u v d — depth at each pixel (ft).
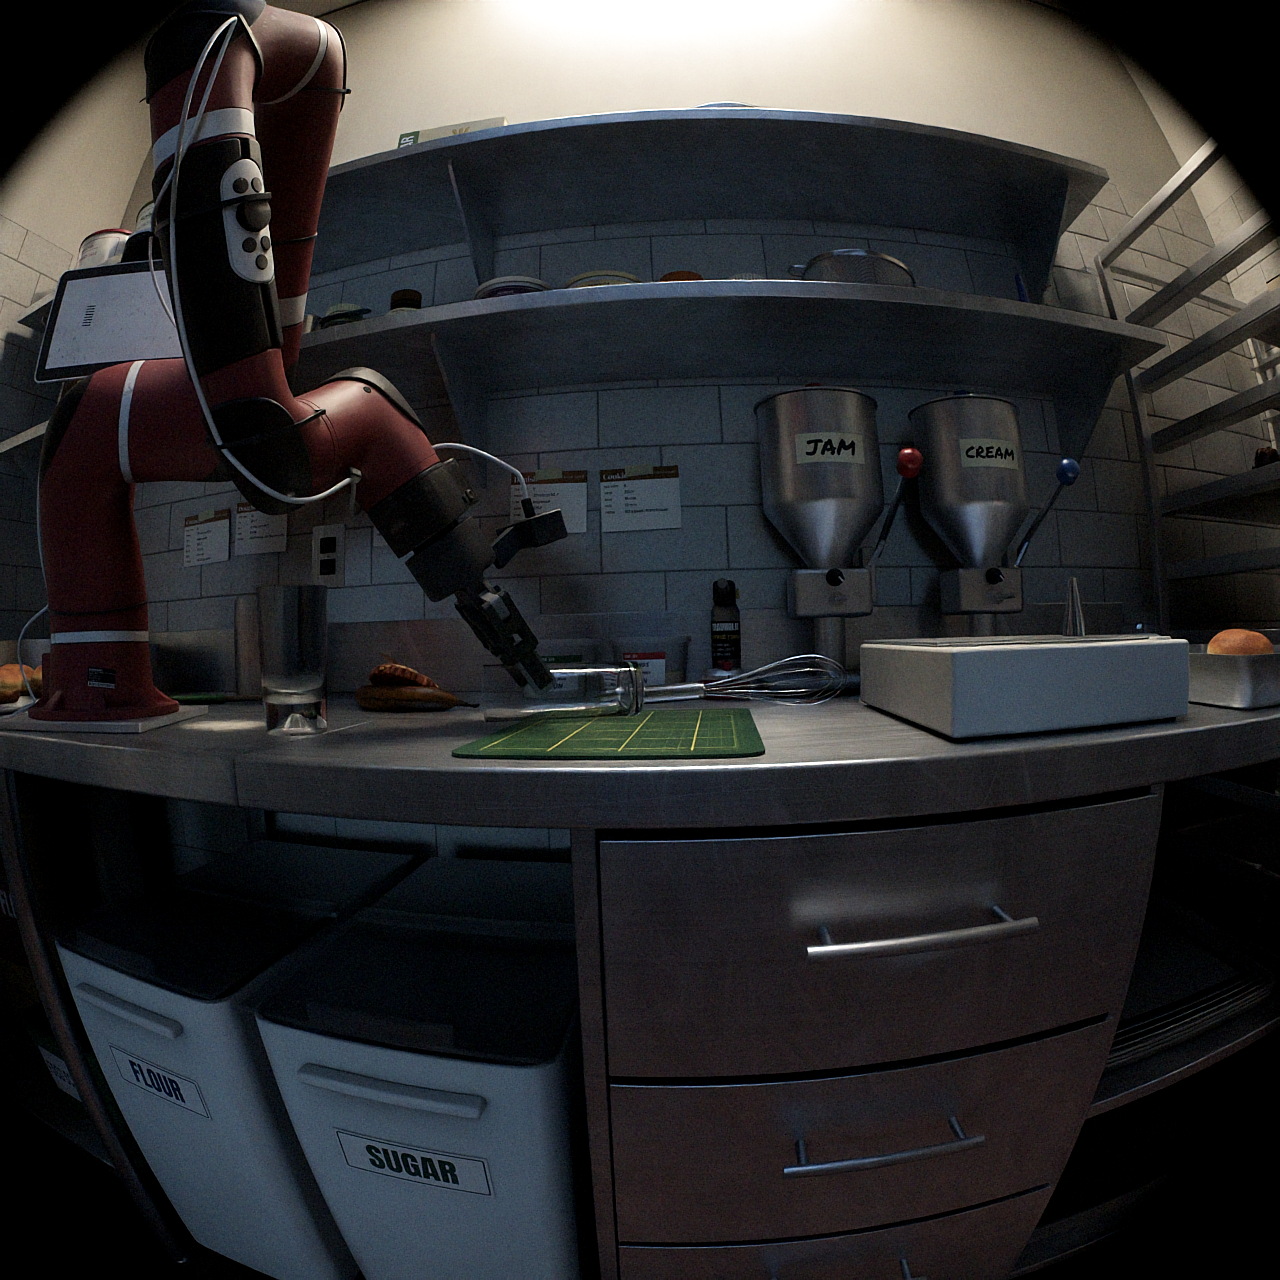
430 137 3.235
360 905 2.879
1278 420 2.983
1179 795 3.434
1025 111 3.457
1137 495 3.466
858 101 3.606
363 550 3.944
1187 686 1.428
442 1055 3.242
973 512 2.917
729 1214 1.433
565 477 3.792
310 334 2.907
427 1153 1.670
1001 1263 1.333
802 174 3.163
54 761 1.631
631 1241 1.488
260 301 1.366
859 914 1.404
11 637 3.703
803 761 1.431
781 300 2.735
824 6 3.601
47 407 3.899
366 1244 1.733
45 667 2.006
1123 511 3.481
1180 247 3.339
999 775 1.369
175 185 1.059
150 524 4.127
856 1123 1.400
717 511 3.743
